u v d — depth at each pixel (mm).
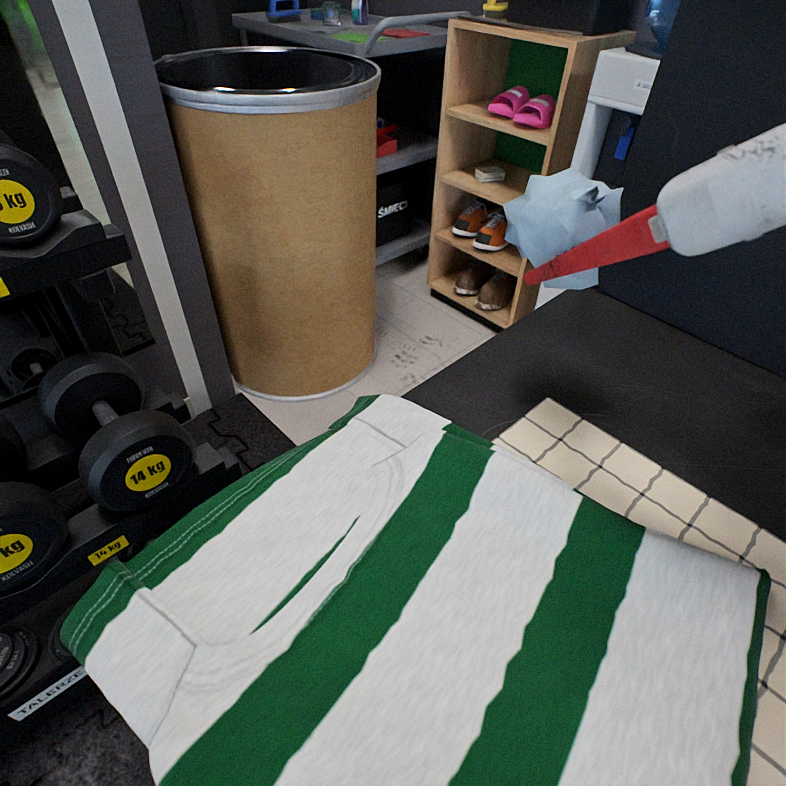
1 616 763
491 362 409
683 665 229
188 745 205
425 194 2330
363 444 338
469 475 304
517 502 290
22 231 733
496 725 217
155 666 232
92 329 1066
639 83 1150
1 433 820
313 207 1252
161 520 899
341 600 260
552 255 291
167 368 1444
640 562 261
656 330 451
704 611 242
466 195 1965
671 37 358
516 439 347
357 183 1305
